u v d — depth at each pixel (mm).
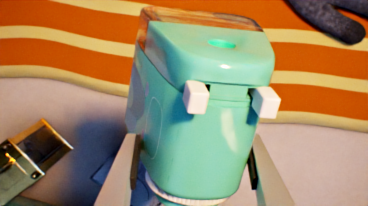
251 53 192
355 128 543
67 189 610
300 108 545
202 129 189
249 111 189
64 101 580
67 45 559
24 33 562
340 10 514
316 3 499
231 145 194
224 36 210
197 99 171
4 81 583
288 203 179
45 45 562
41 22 556
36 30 559
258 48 200
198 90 173
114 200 181
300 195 574
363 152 552
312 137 555
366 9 497
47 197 616
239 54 189
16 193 511
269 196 183
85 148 592
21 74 575
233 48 195
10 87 584
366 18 512
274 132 559
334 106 540
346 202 570
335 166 560
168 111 196
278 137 560
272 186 188
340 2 498
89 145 591
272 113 178
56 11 551
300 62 533
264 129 560
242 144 197
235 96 185
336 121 544
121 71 559
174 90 190
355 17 513
